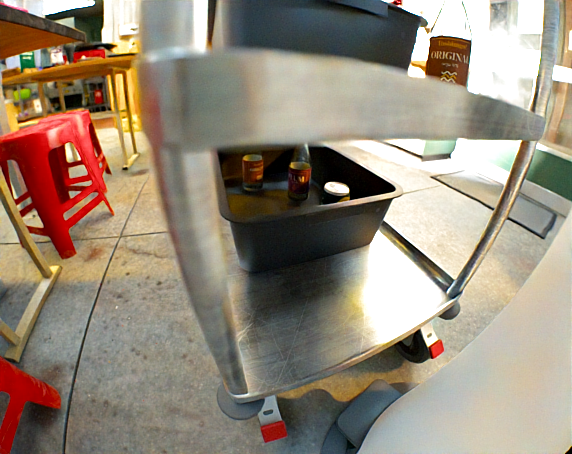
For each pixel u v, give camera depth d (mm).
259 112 71
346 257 449
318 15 255
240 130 71
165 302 532
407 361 384
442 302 321
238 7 229
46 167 546
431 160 1761
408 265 418
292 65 67
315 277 400
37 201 528
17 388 153
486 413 64
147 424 250
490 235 263
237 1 225
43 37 332
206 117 66
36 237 667
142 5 52
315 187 748
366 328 295
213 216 93
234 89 65
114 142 2047
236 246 381
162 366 370
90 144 981
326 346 272
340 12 259
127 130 2477
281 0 234
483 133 120
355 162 569
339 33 274
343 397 330
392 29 289
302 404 321
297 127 77
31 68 869
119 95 2603
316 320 314
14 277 465
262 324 307
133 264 644
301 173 617
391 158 1782
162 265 658
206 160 82
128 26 2244
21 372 191
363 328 296
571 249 67
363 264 428
